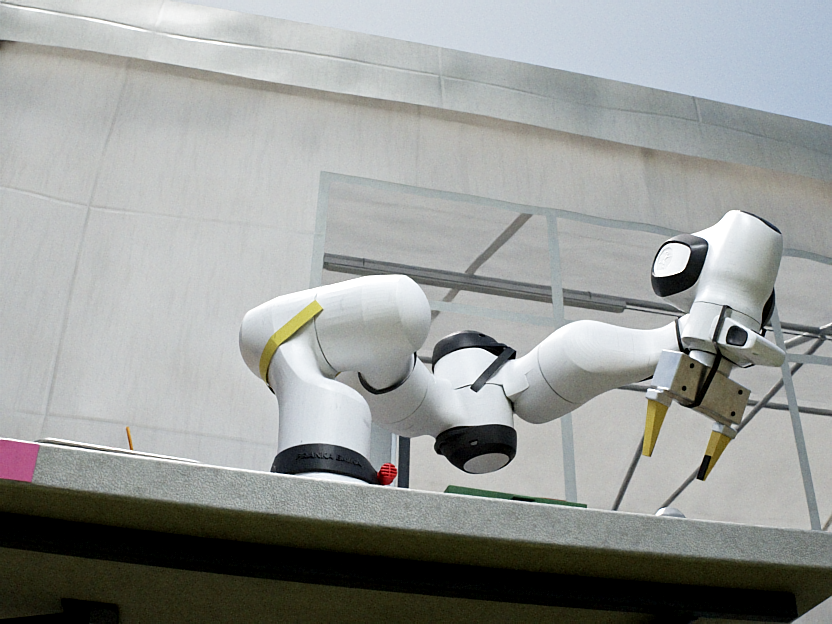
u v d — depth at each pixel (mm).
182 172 2072
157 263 1942
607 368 1458
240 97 2225
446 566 966
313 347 1282
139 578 1025
